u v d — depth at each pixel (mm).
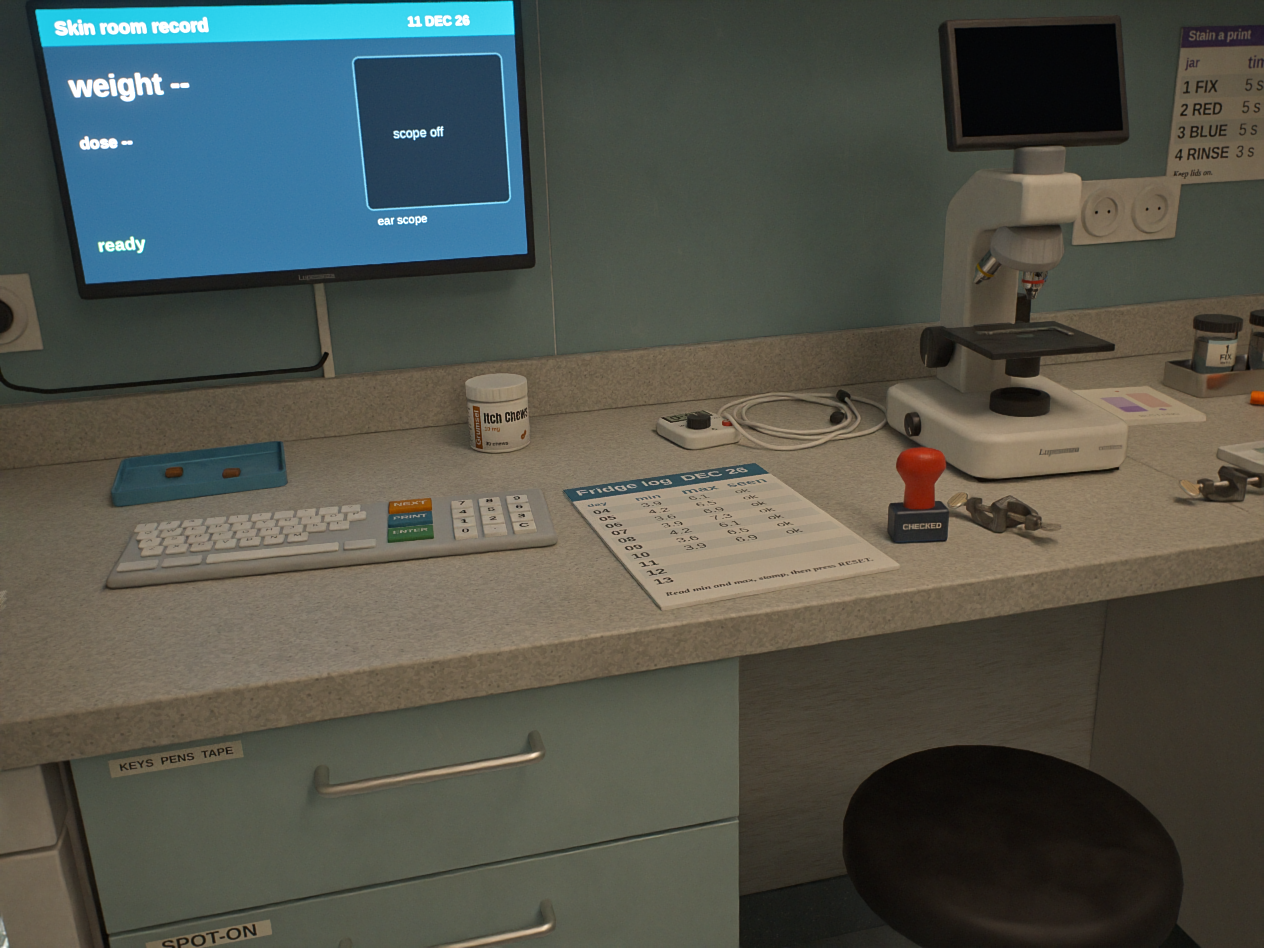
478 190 1260
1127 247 1578
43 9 1108
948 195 1489
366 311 1350
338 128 1206
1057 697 1793
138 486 1206
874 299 1508
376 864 897
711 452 1266
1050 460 1139
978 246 1224
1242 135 1566
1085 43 1121
